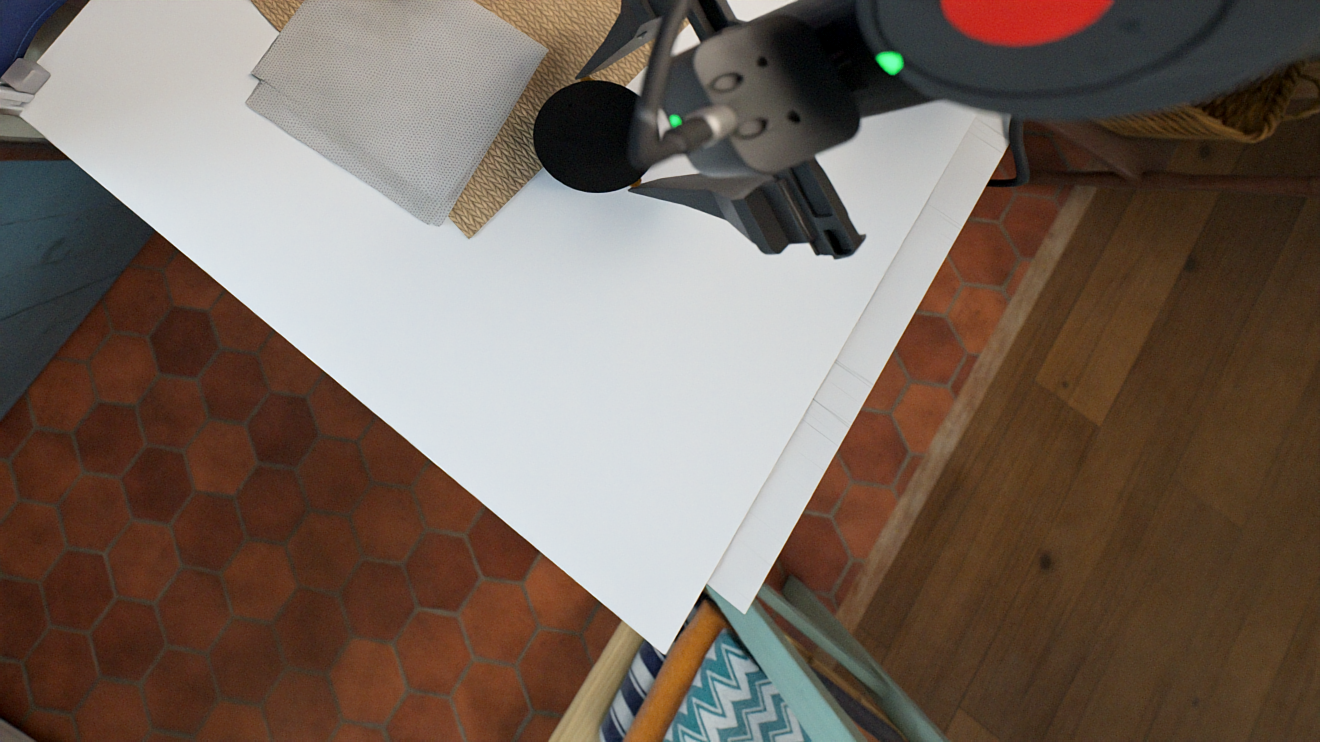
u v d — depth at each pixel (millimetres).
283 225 335
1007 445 1071
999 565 1035
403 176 333
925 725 765
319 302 327
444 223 334
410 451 1089
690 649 742
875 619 1023
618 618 1031
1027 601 1024
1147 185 958
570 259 329
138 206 339
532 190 336
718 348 318
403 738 1004
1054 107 103
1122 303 1112
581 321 322
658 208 333
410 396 317
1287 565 1026
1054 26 101
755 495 304
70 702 1024
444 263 330
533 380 317
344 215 336
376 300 327
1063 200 1150
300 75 346
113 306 1149
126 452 1098
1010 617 1020
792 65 152
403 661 1026
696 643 741
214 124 347
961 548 1041
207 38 357
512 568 1049
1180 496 1050
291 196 338
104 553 1067
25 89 341
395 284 328
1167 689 995
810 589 1034
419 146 335
